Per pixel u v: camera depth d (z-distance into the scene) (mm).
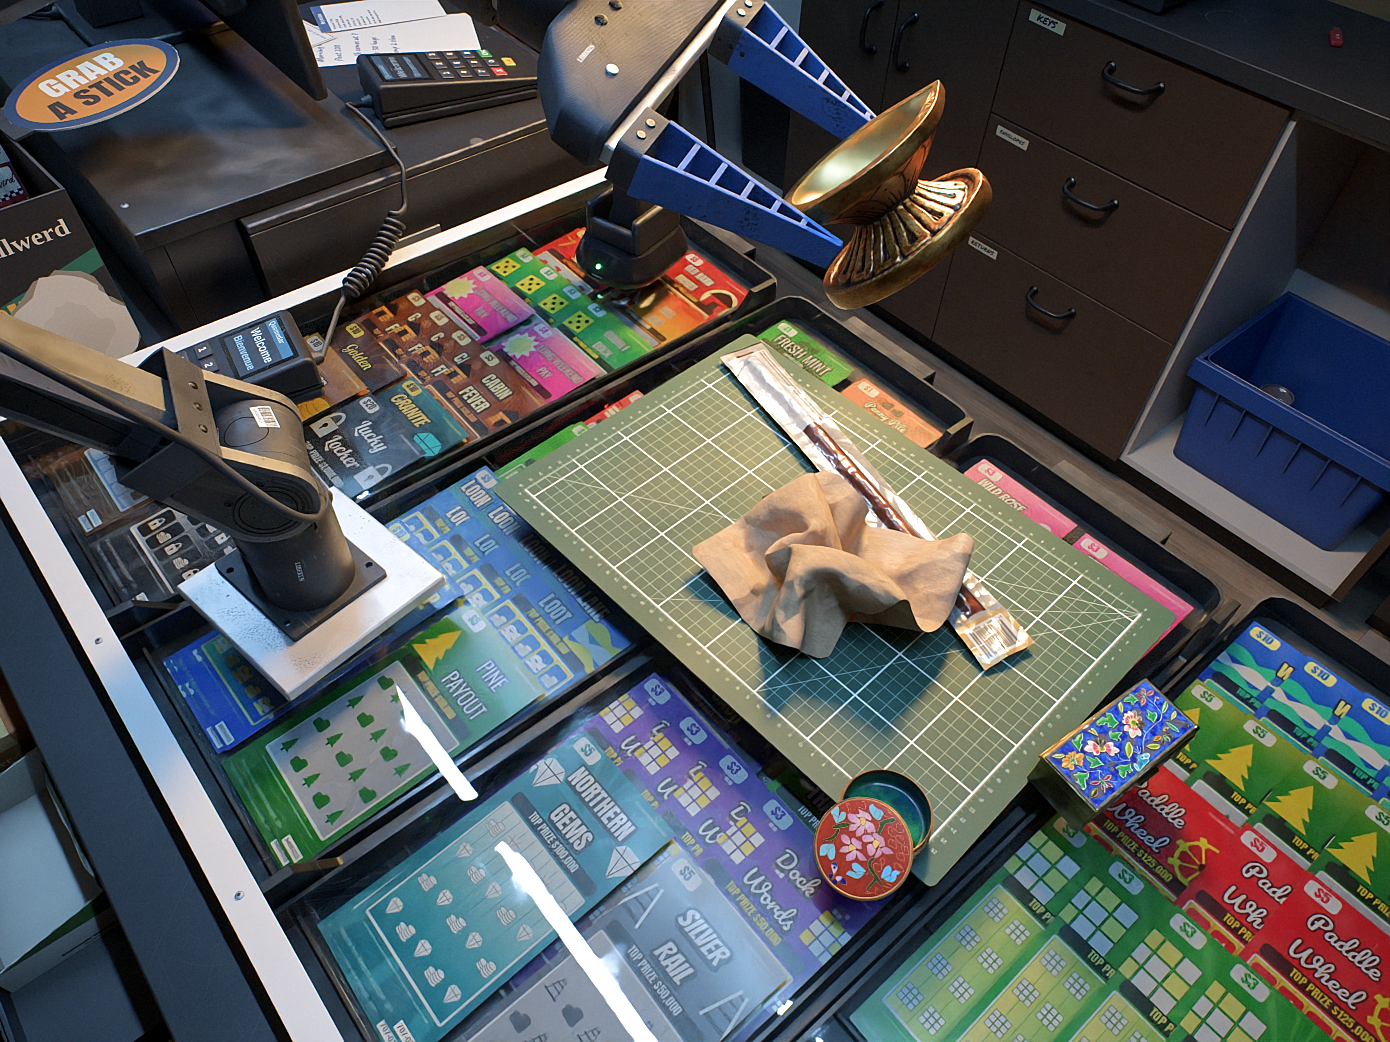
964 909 652
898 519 788
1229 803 702
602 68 442
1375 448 2087
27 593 804
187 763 657
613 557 775
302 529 648
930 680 711
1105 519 868
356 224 1019
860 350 1011
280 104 1059
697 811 684
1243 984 619
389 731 724
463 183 1072
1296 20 1665
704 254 1134
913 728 685
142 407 568
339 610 724
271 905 625
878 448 860
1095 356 2057
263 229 959
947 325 2336
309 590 703
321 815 688
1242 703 755
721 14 506
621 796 686
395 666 756
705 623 737
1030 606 755
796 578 686
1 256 841
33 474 892
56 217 853
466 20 1239
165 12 1159
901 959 642
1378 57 1583
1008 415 2361
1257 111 1599
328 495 691
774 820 678
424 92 1056
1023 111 1916
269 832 683
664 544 785
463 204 1088
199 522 848
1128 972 625
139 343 964
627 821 676
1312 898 654
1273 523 2027
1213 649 787
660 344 1012
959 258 2211
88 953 793
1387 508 2061
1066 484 883
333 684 761
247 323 886
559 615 786
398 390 946
